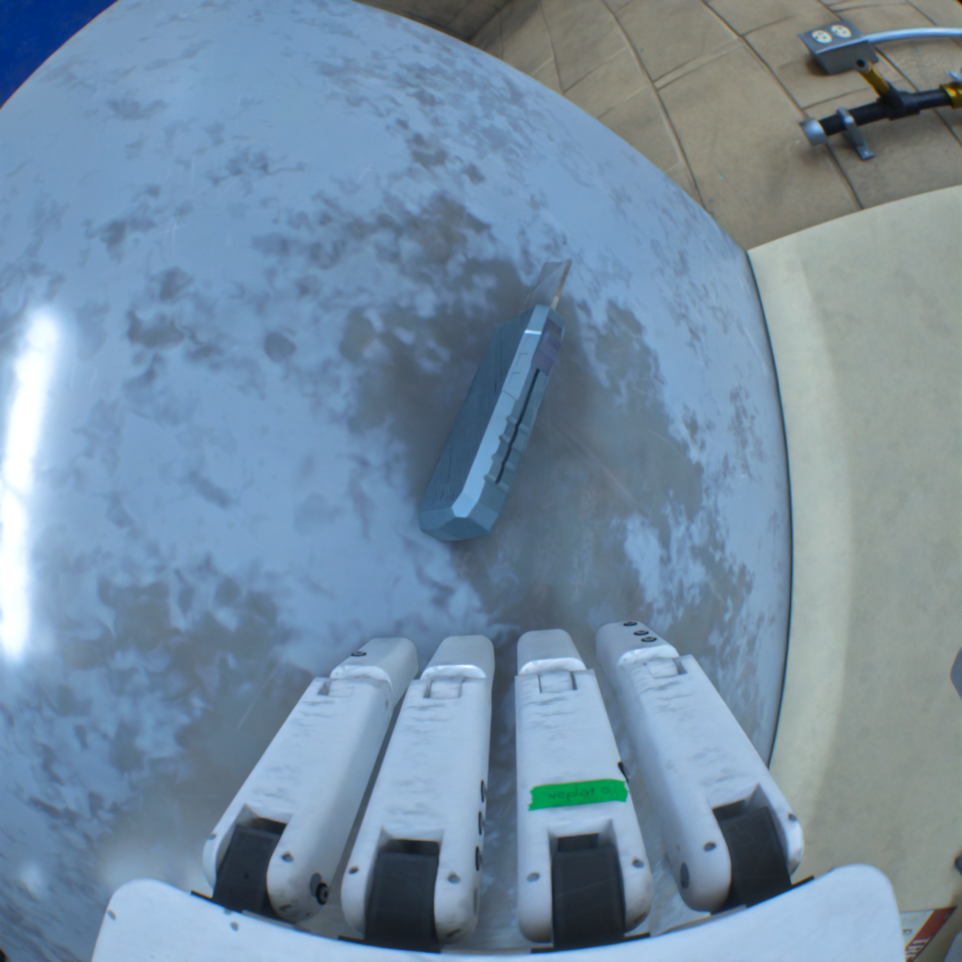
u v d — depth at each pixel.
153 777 0.090
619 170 0.263
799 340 0.349
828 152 0.299
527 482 0.178
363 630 0.135
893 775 0.201
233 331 0.121
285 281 0.132
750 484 0.301
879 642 0.257
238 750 0.107
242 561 0.118
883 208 0.245
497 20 1.024
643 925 0.206
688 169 0.477
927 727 0.189
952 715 0.170
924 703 0.201
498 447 0.133
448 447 0.151
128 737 0.089
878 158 0.241
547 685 0.079
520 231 0.194
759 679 0.296
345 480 0.138
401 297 0.155
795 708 0.311
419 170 0.166
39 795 0.063
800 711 0.306
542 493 0.181
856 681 0.267
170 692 0.100
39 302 0.083
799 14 0.232
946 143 0.145
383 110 0.159
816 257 0.324
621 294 0.232
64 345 0.090
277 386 0.128
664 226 0.283
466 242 0.175
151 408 0.106
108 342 0.098
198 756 0.100
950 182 0.166
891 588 0.257
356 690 0.078
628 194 0.262
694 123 0.455
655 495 0.225
